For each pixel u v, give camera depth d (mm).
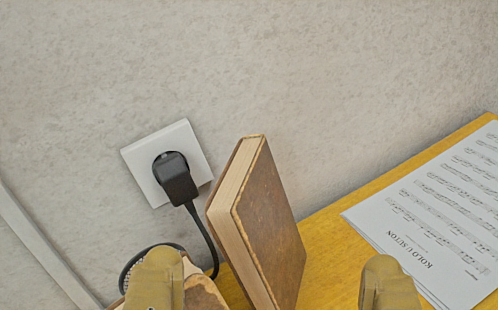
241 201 331
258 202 364
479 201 452
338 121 520
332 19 459
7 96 371
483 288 358
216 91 447
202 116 453
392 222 479
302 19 446
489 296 351
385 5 475
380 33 489
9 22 346
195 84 435
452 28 526
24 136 393
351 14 464
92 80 396
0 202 396
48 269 447
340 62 486
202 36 416
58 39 368
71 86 391
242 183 343
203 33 416
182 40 411
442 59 541
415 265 414
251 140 406
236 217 320
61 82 386
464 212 448
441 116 585
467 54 555
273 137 496
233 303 463
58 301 486
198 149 452
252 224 346
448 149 552
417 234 449
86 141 419
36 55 367
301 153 520
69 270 463
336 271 451
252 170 359
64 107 396
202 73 433
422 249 428
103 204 454
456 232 429
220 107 456
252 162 365
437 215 461
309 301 429
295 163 524
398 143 574
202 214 506
